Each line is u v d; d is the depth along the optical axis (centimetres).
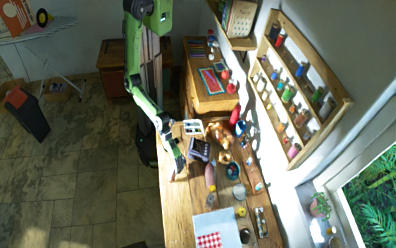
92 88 232.1
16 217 130.0
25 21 143.5
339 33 52.2
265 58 94.8
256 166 114.2
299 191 80.4
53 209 143.7
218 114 143.7
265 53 98.1
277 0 83.4
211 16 185.1
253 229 92.2
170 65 204.6
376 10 37.8
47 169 162.3
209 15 191.2
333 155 65.4
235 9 93.8
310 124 71.2
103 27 201.8
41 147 173.5
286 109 78.3
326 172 75.1
